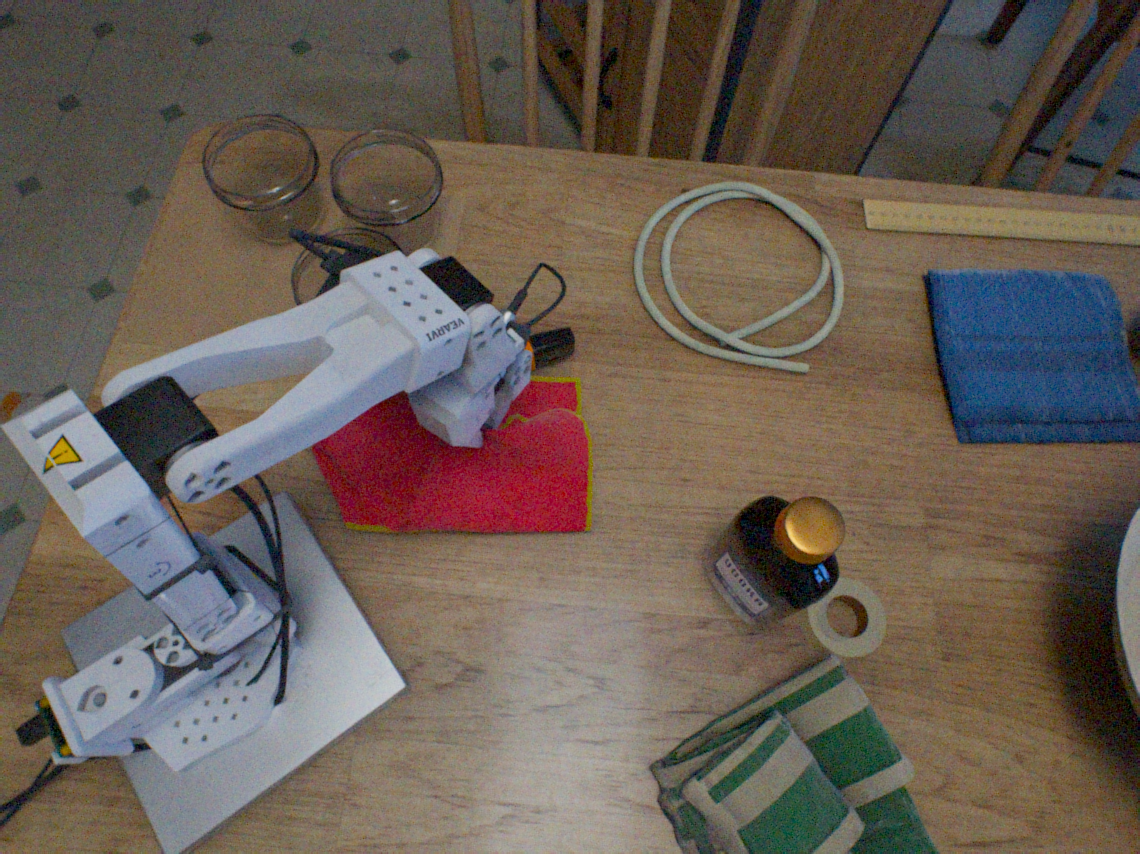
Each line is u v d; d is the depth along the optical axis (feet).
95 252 4.849
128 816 1.426
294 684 1.489
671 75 3.692
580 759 1.488
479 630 1.582
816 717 1.443
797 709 1.457
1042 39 5.898
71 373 4.498
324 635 1.528
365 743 1.489
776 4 2.941
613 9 3.965
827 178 2.103
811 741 1.438
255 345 0.957
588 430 1.703
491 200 2.039
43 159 5.141
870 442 1.782
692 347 1.856
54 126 5.261
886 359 1.874
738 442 1.772
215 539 1.601
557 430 1.652
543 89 5.534
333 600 1.557
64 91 5.394
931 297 1.940
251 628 1.237
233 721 1.414
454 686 1.536
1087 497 1.741
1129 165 5.398
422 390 1.305
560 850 1.424
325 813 1.437
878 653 1.586
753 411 1.806
